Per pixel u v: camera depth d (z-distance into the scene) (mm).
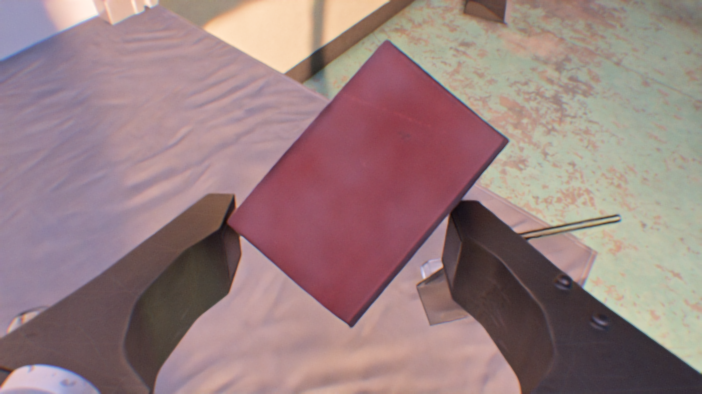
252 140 518
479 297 130
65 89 539
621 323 100
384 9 1933
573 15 2234
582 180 1541
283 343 381
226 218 134
